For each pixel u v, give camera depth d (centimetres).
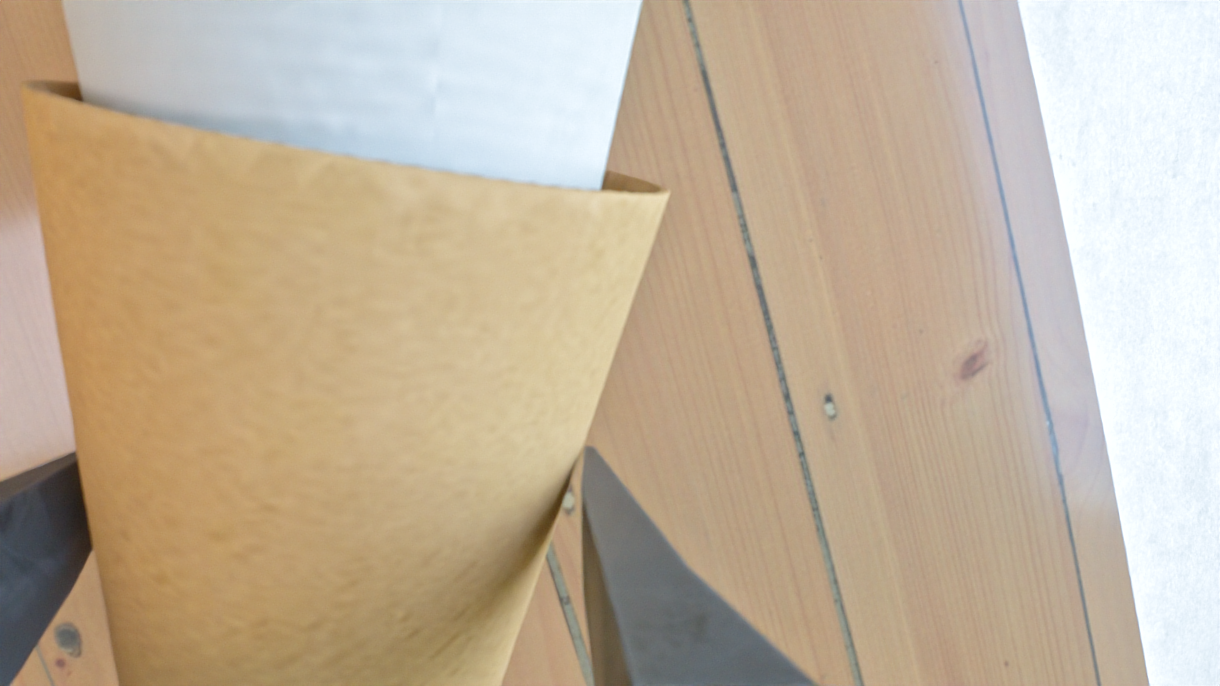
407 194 7.9
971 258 16.7
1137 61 96.0
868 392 17.0
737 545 17.2
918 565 17.5
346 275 8.0
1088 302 99.5
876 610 17.6
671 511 17.0
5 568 10.4
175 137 7.5
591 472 11.4
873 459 17.2
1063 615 17.9
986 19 16.1
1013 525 17.6
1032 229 16.7
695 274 16.4
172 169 7.6
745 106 16.0
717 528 17.1
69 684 16.7
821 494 17.2
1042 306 17.0
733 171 16.2
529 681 17.3
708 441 16.9
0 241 15.5
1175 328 100.7
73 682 16.7
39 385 15.9
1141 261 99.3
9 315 15.6
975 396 17.1
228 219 7.7
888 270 16.6
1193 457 103.1
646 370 16.6
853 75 16.1
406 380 8.7
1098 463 17.5
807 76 16.0
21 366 15.8
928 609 17.7
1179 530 104.3
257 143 7.5
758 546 17.2
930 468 17.3
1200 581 105.5
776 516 17.2
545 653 17.2
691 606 8.2
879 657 17.8
